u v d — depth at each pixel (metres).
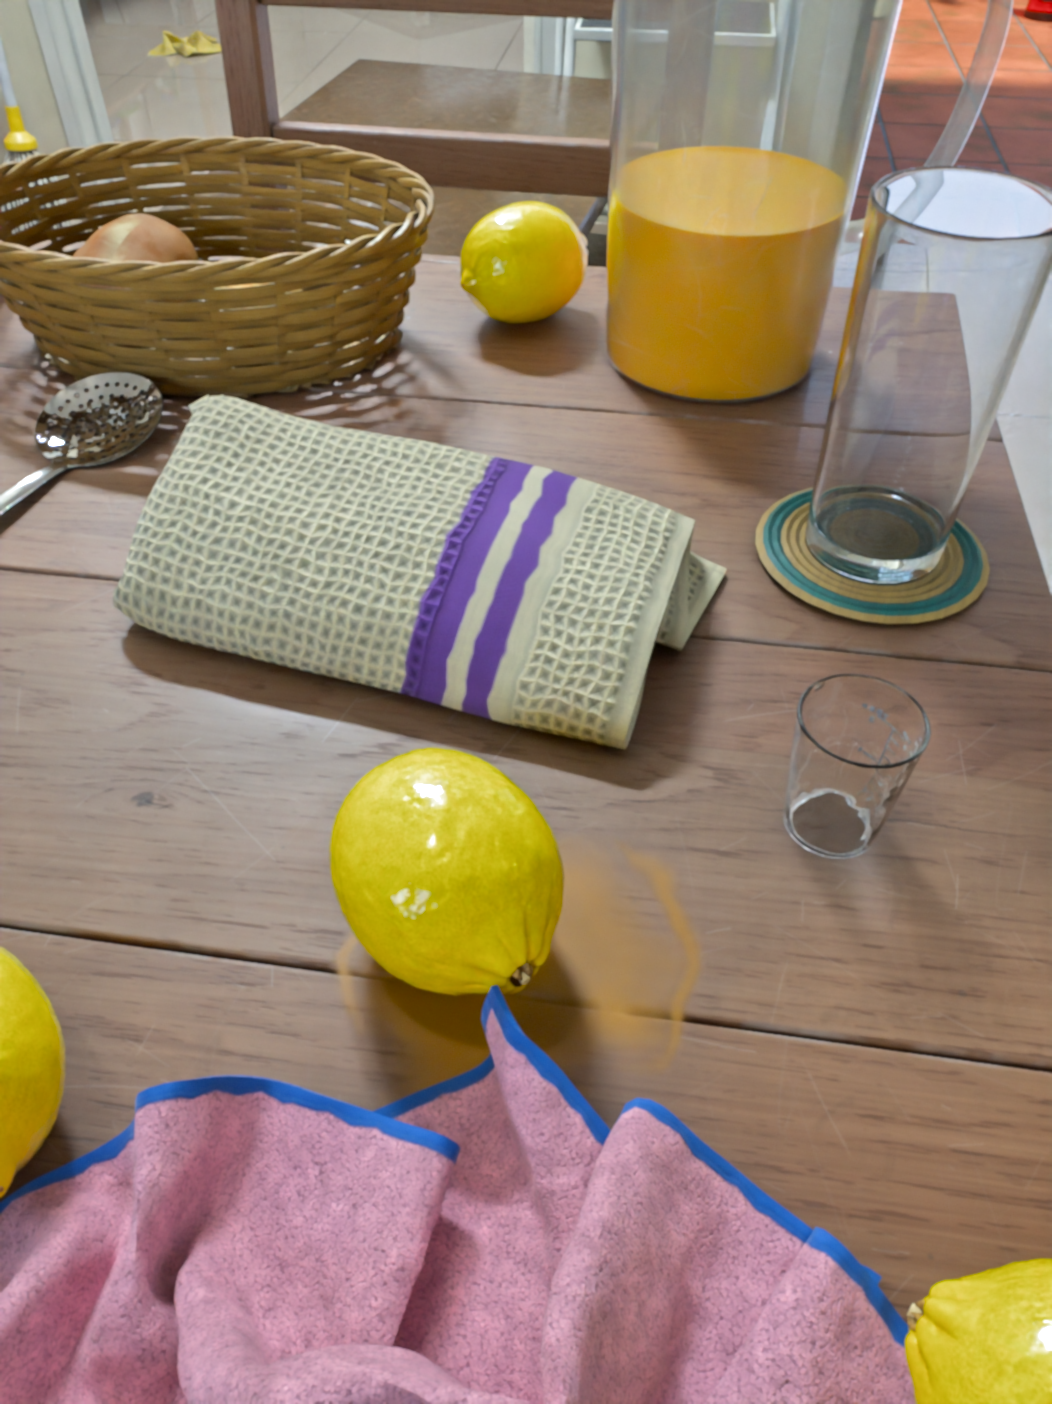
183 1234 0.268
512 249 0.575
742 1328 0.254
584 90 1.896
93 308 0.522
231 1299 0.254
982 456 0.522
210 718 0.400
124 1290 0.243
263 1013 0.314
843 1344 0.244
